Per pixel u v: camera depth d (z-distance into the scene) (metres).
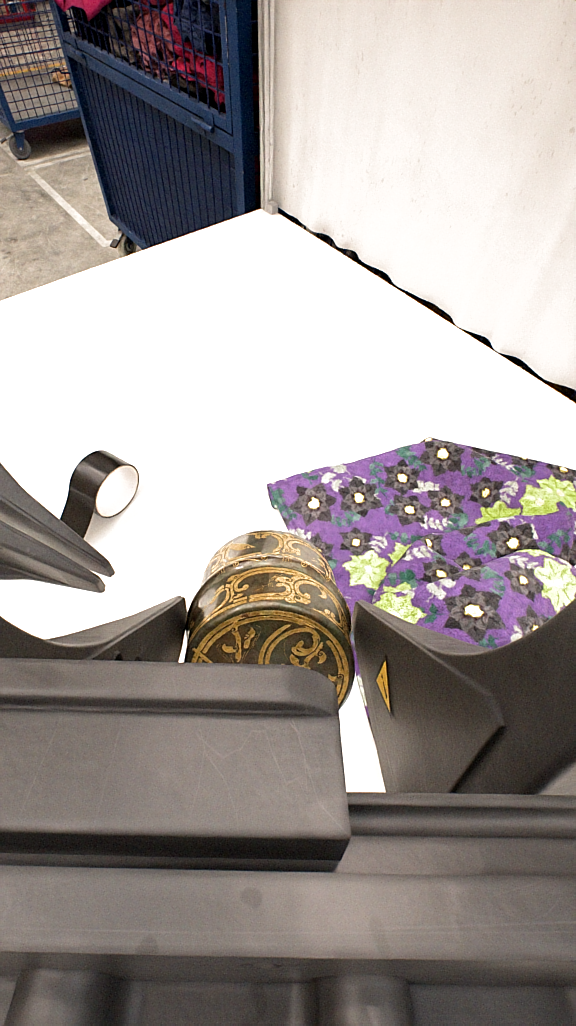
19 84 3.118
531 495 0.518
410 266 0.776
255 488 0.570
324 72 0.718
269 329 0.745
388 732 0.115
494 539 0.497
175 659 0.142
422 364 0.702
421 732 0.092
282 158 0.894
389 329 0.749
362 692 0.431
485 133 0.586
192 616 0.149
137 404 0.648
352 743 0.415
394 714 0.110
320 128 0.779
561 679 0.051
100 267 0.841
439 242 0.715
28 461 0.589
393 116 0.668
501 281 0.667
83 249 2.320
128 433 0.618
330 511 0.546
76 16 1.472
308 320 0.760
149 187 1.704
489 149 0.594
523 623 0.417
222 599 0.135
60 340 0.724
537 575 0.451
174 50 1.167
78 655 0.077
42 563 0.145
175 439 0.613
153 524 0.539
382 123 0.688
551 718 0.053
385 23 0.618
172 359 0.702
